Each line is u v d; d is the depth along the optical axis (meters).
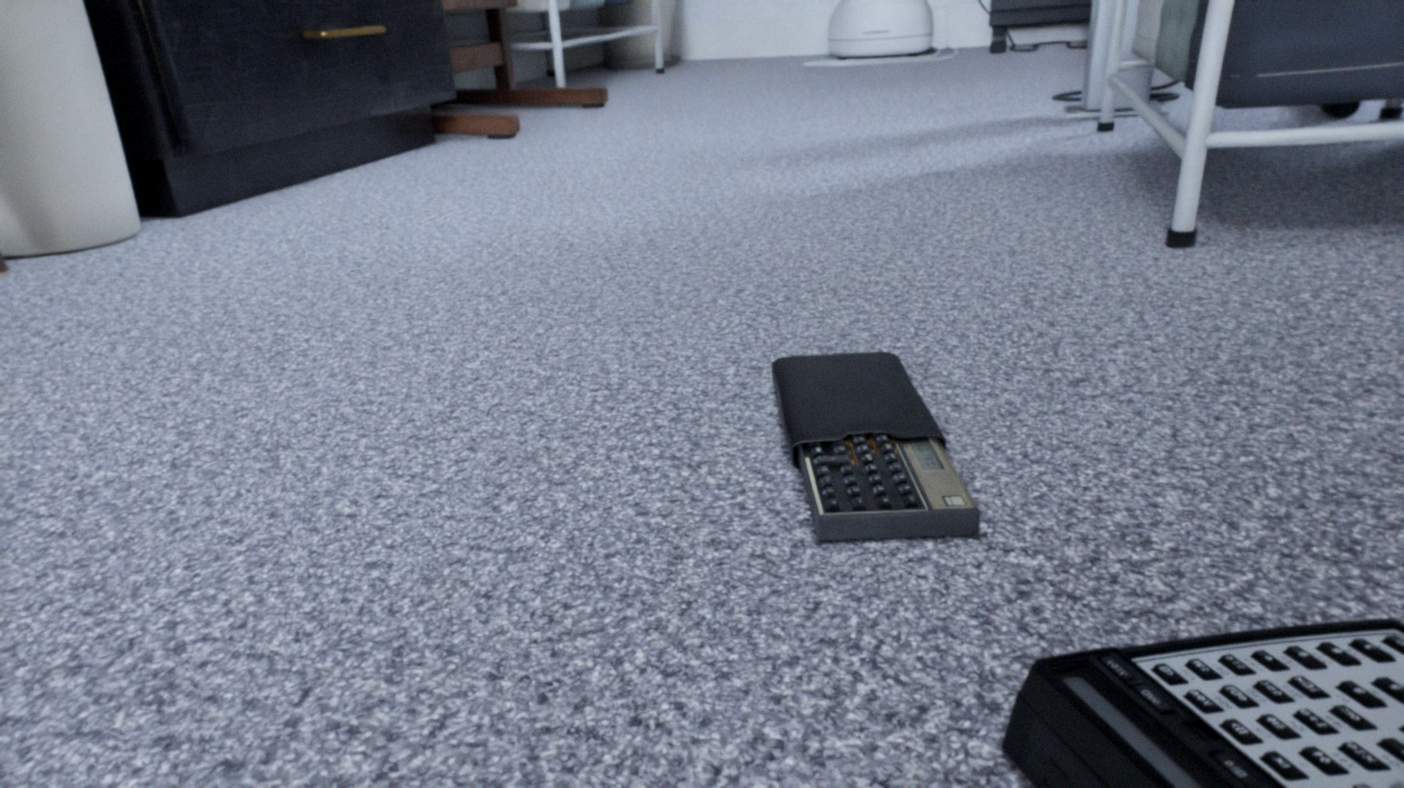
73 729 0.352
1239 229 0.880
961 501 0.432
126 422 0.602
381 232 1.059
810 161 1.347
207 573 0.438
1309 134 0.788
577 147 1.579
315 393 0.630
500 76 2.122
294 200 1.248
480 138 1.724
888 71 2.488
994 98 1.849
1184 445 0.503
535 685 0.353
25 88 0.959
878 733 0.323
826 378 0.561
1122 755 0.269
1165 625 0.370
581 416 0.574
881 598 0.391
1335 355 0.602
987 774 0.306
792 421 0.512
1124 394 0.564
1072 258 0.828
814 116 1.780
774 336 0.687
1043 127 1.489
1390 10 0.770
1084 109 1.570
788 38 3.179
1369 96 0.790
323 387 0.639
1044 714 0.295
